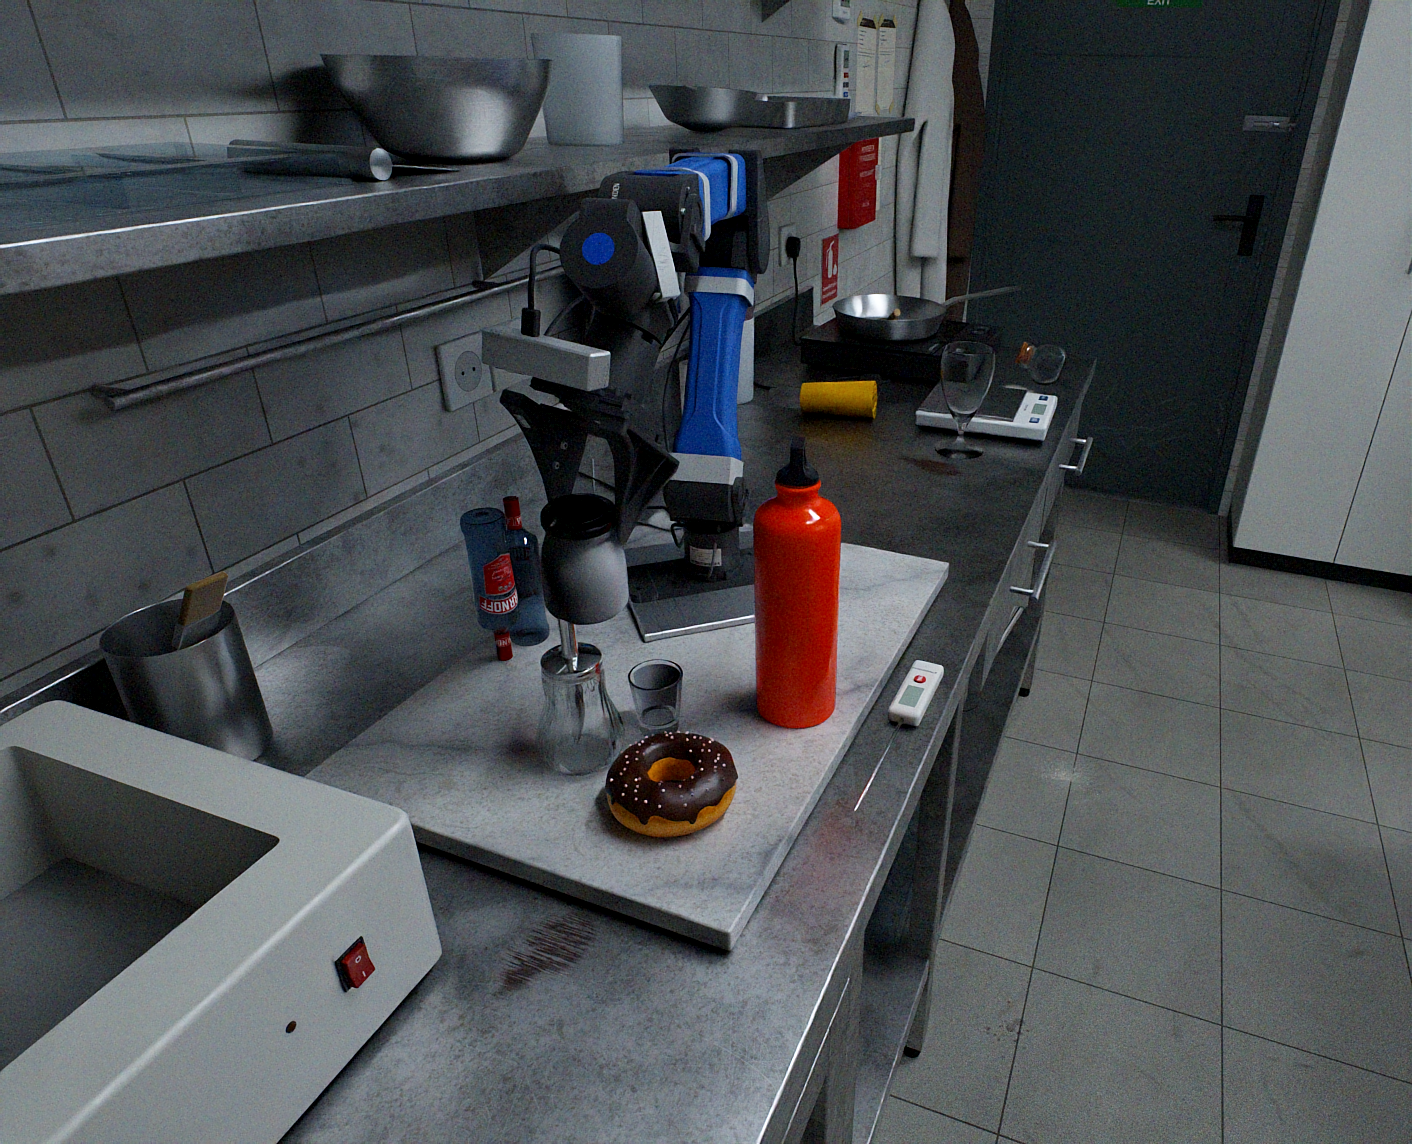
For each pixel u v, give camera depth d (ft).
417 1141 1.781
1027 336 11.621
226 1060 1.590
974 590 3.714
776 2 5.772
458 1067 1.913
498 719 2.795
